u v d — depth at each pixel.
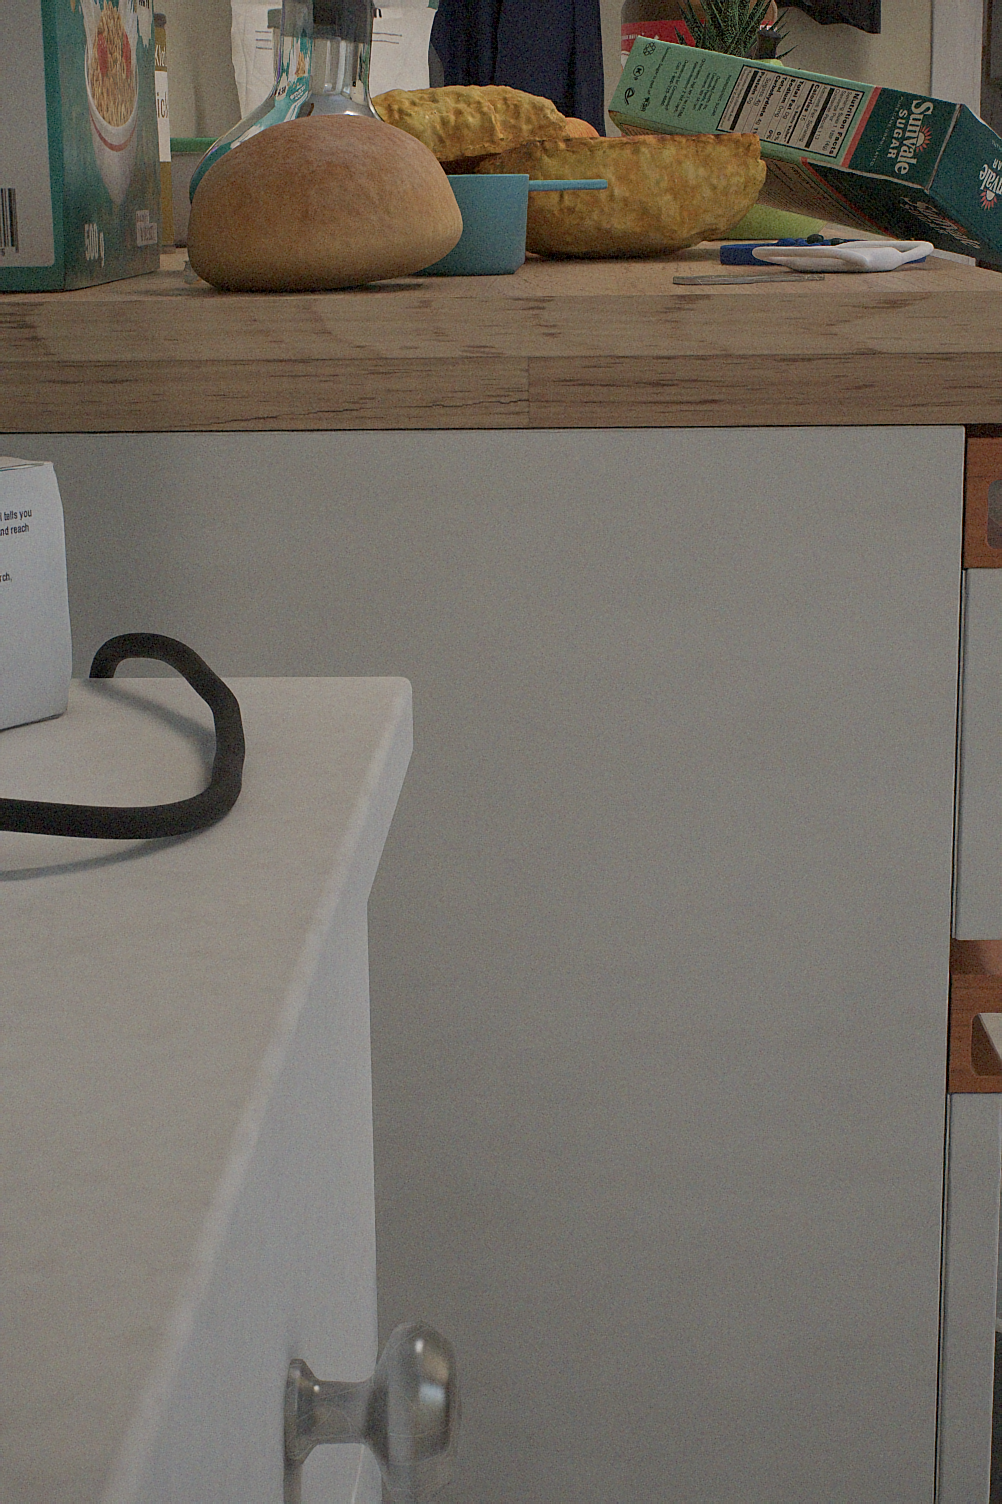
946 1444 0.841
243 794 0.529
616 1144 0.818
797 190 1.093
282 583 0.780
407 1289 0.832
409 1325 0.482
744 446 0.766
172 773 0.548
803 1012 0.806
